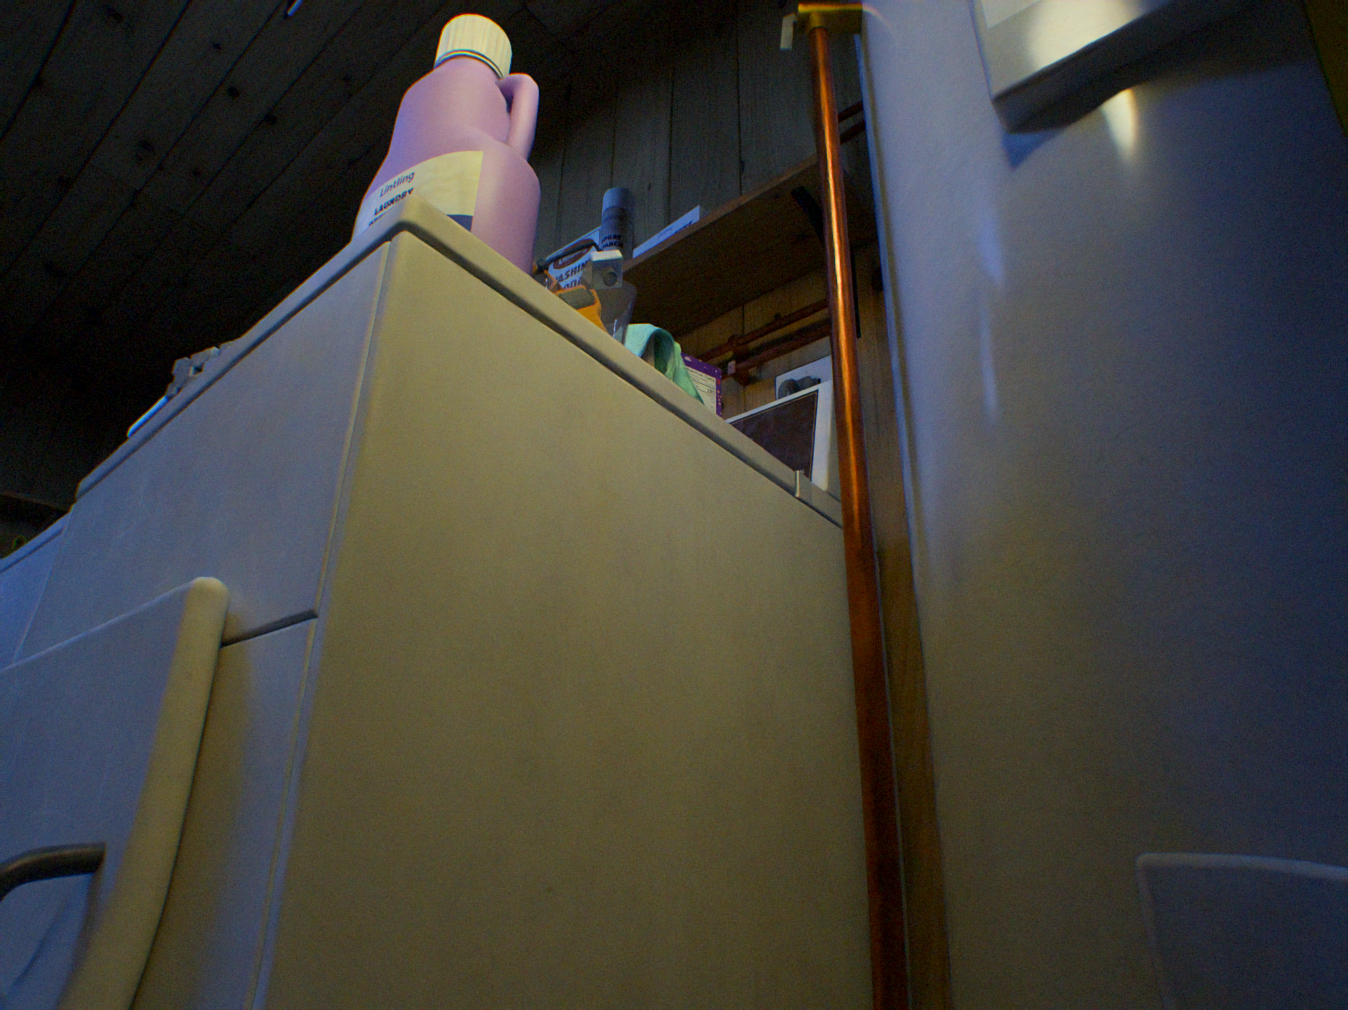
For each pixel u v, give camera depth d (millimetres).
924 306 578
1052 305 459
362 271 483
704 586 634
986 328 502
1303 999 292
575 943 449
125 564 637
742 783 616
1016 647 438
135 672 456
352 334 462
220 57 2063
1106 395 419
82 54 2093
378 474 412
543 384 531
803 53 1524
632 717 530
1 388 3305
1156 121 440
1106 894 360
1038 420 452
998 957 419
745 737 634
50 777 495
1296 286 373
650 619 568
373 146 2350
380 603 397
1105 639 389
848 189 1167
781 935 614
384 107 2219
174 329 3191
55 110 2252
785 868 639
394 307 445
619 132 1866
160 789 397
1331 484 340
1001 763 437
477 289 500
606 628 528
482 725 431
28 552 1022
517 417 504
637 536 577
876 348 1200
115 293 2976
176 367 717
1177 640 361
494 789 428
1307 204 385
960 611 494
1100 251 441
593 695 505
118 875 382
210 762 415
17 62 2145
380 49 2048
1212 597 355
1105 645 388
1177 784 345
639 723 534
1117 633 385
